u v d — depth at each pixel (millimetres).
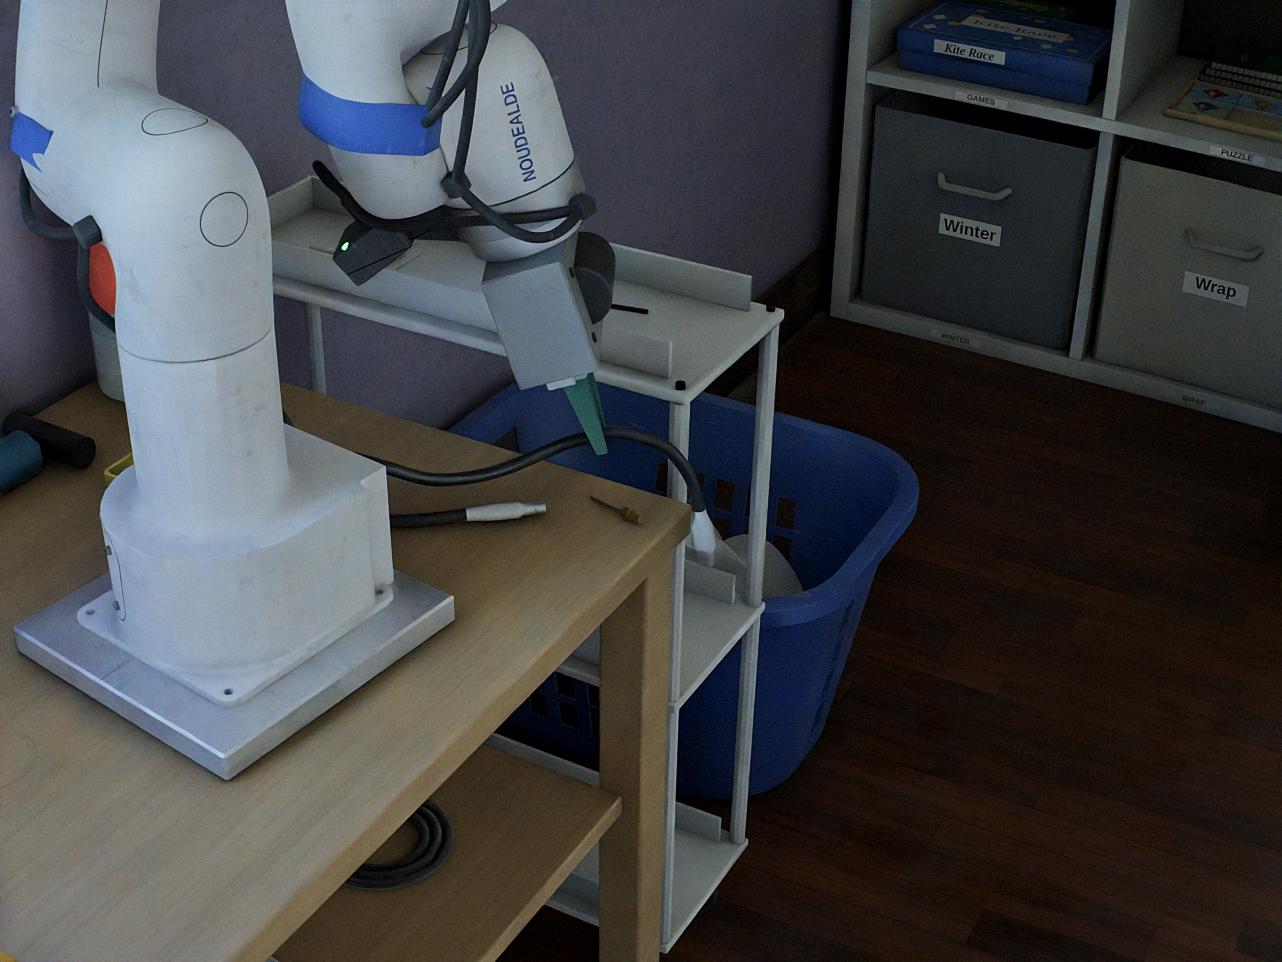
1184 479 2144
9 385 1148
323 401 1175
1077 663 1807
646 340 1090
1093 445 2213
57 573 986
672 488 1117
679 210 2043
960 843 1565
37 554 1003
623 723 1134
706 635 1277
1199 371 2290
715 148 2086
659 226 2006
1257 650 1830
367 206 895
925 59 2298
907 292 2455
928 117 2315
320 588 891
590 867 1408
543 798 1161
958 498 2090
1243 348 2243
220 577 846
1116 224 2253
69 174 801
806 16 2228
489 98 877
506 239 924
